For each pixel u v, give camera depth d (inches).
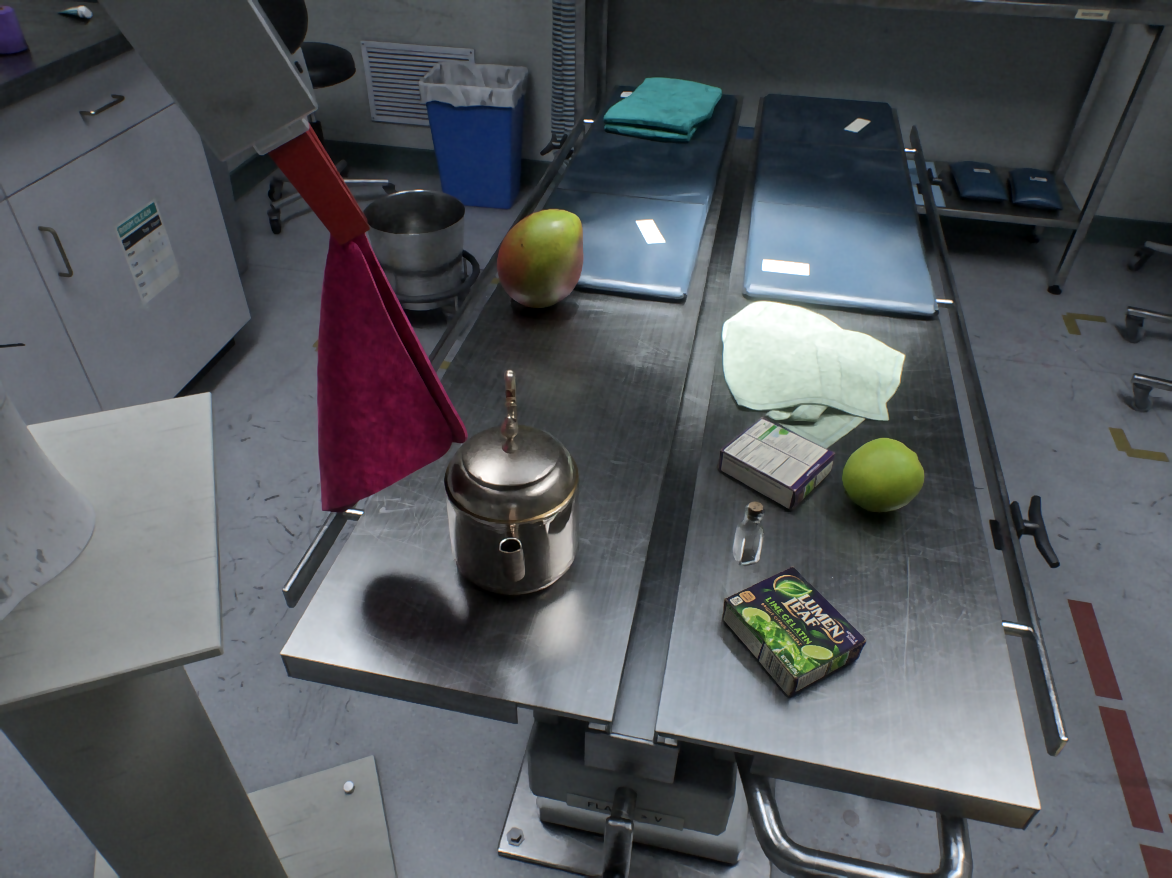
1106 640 67.09
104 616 25.73
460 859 53.46
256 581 70.66
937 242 49.52
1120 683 64.04
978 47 108.36
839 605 27.88
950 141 116.25
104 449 31.67
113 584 26.70
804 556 29.53
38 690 23.73
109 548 27.86
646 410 35.80
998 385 93.40
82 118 67.00
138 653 24.72
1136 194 115.36
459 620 27.22
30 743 30.23
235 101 16.44
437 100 115.74
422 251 92.15
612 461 33.26
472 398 36.29
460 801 56.35
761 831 23.71
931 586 28.55
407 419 23.99
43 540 26.43
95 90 67.88
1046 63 107.84
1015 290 109.56
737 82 117.42
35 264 64.84
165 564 27.36
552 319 41.26
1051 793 57.28
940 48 109.36
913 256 44.91
